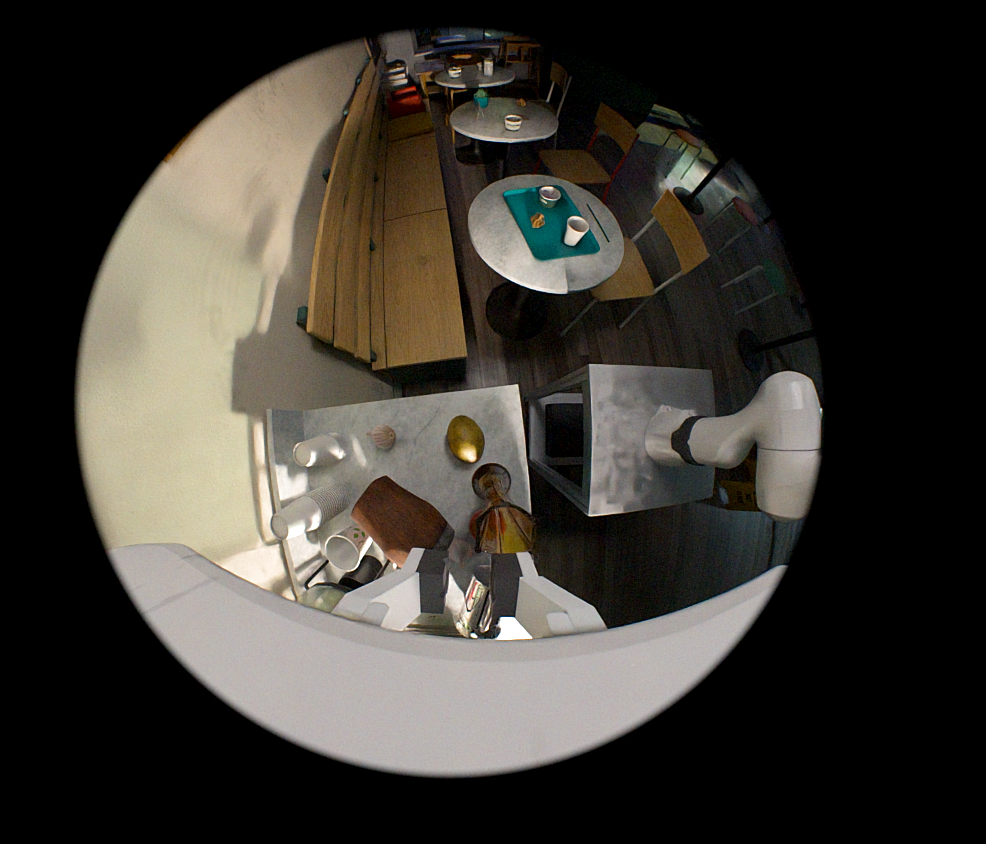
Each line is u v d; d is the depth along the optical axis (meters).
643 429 0.511
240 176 0.296
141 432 0.177
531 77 1.449
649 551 1.160
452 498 0.456
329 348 0.705
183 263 0.229
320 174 0.598
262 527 0.364
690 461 0.373
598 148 1.443
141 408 0.179
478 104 0.683
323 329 0.578
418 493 0.464
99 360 0.120
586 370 0.559
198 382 0.277
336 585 0.319
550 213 0.654
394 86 1.120
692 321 1.243
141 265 0.159
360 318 0.817
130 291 0.151
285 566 0.390
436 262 1.009
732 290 1.197
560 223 0.647
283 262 0.485
